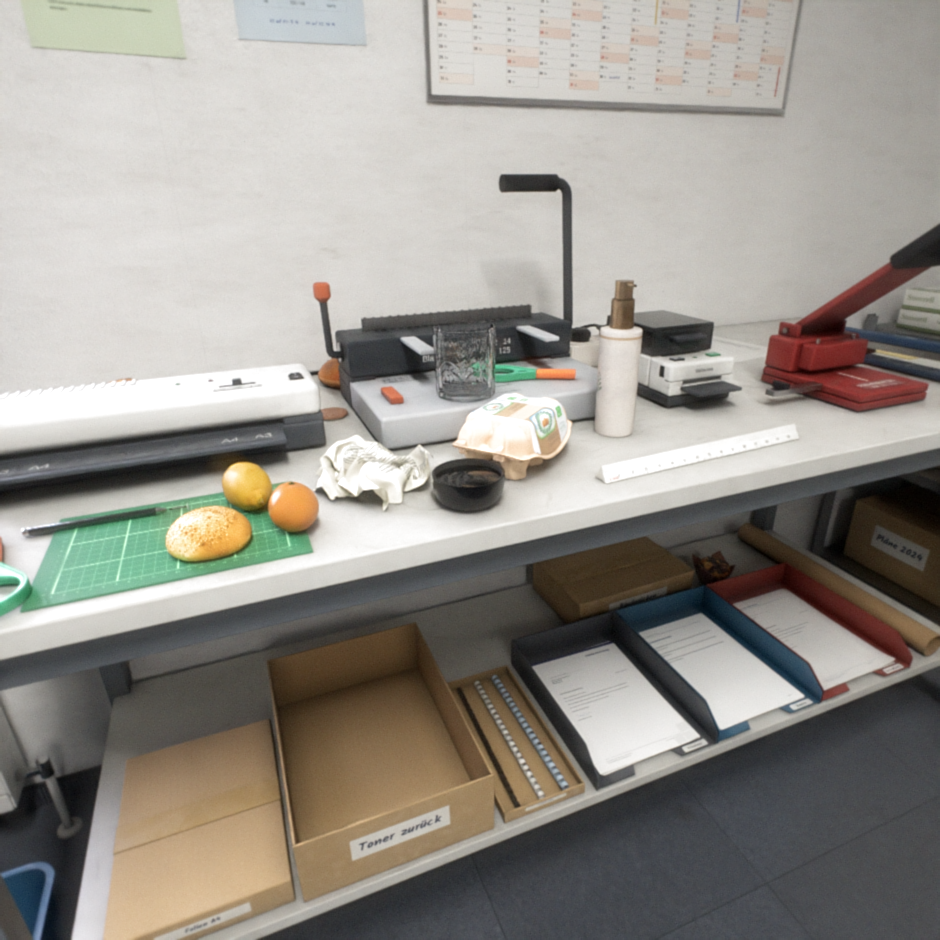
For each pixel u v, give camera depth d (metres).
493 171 1.241
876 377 1.020
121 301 1.084
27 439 0.713
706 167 1.416
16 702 1.275
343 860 0.898
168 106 1.008
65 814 1.297
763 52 1.357
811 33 1.391
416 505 0.689
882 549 1.909
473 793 0.951
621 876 1.210
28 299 1.033
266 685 1.306
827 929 1.118
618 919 1.139
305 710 1.235
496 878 1.211
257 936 0.876
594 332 1.466
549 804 1.035
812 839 1.273
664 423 0.921
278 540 0.618
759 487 0.774
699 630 1.434
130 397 0.767
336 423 0.945
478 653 1.387
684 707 1.216
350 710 1.233
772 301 1.635
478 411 0.764
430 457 0.816
